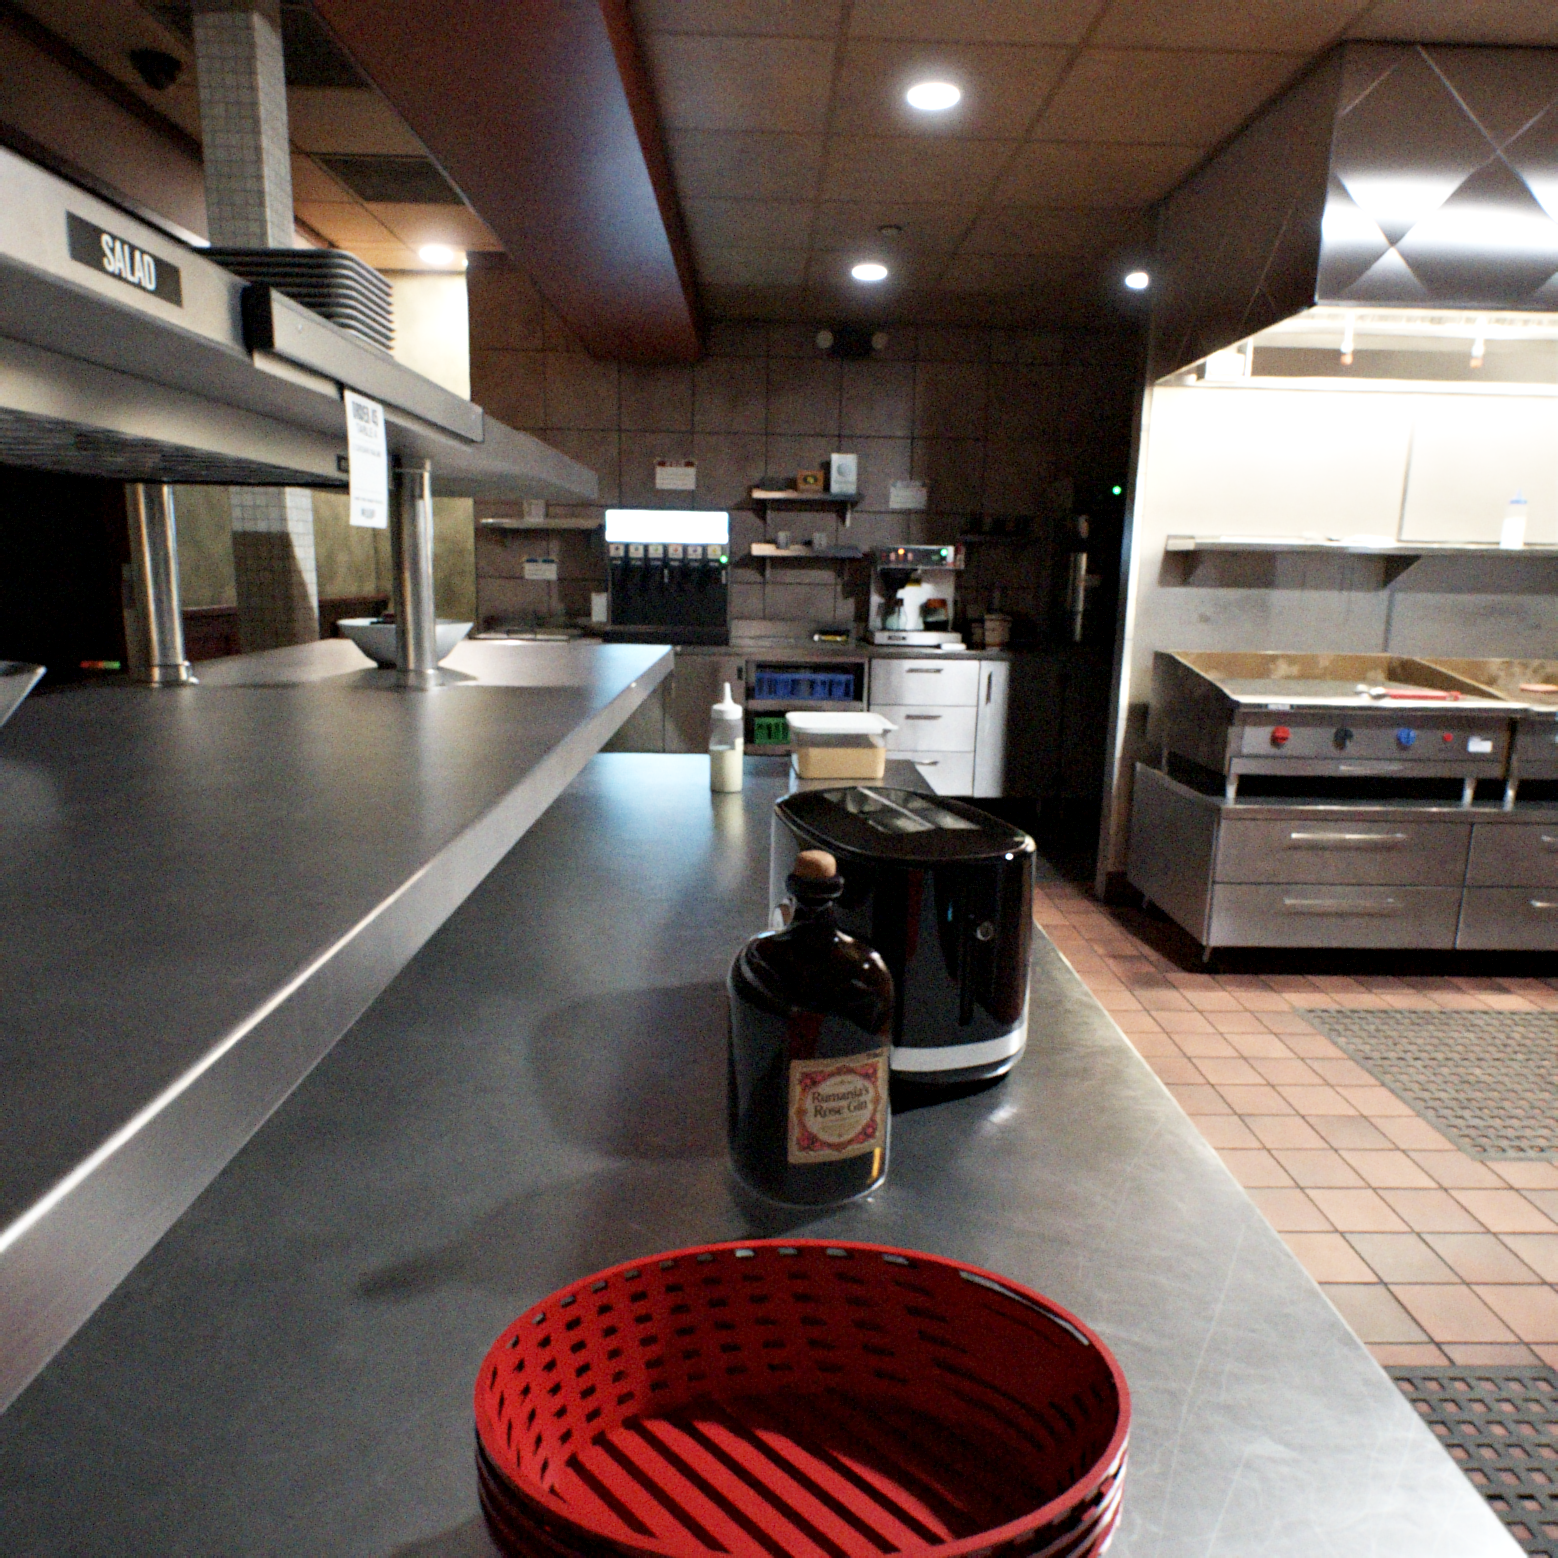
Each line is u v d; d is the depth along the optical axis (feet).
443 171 9.953
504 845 2.486
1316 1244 6.993
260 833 2.091
